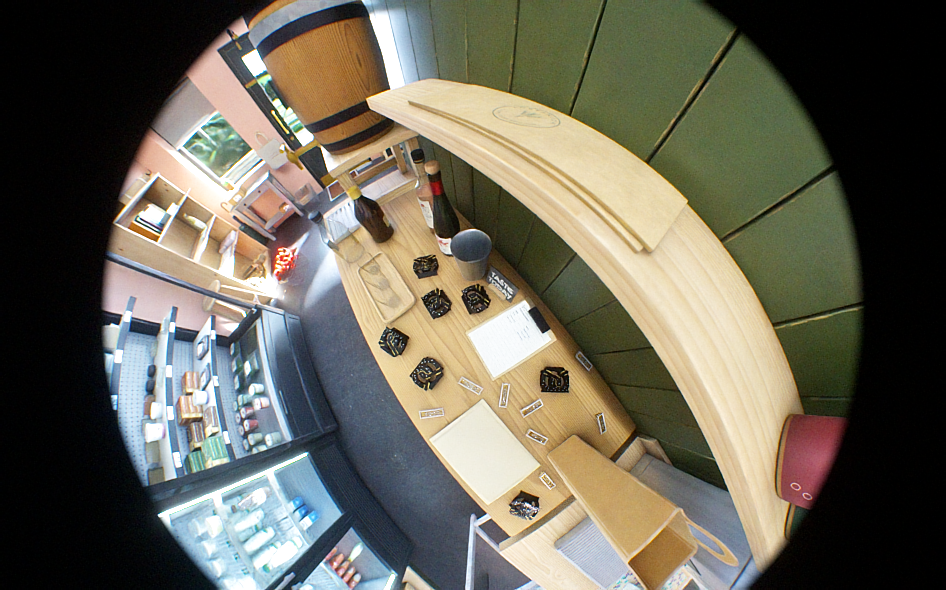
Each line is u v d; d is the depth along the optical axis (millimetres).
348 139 343
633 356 320
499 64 149
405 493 1034
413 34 163
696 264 91
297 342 1236
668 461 326
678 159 98
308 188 1830
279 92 167
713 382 66
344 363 1335
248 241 1386
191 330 544
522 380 480
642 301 89
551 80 130
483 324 522
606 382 483
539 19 74
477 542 905
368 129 349
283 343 1072
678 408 250
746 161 50
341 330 1420
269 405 804
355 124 314
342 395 1254
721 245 100
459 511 1001
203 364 525
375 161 2218
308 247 1720
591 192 95
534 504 370
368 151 390
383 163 647
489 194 424
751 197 60
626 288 95
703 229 104
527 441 430
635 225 87
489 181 386
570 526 338
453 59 179
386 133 407
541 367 490
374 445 1146
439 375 461
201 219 763
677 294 83
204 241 731
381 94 214
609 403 453
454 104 144
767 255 66
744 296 84
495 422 438
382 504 988
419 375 483
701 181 92
